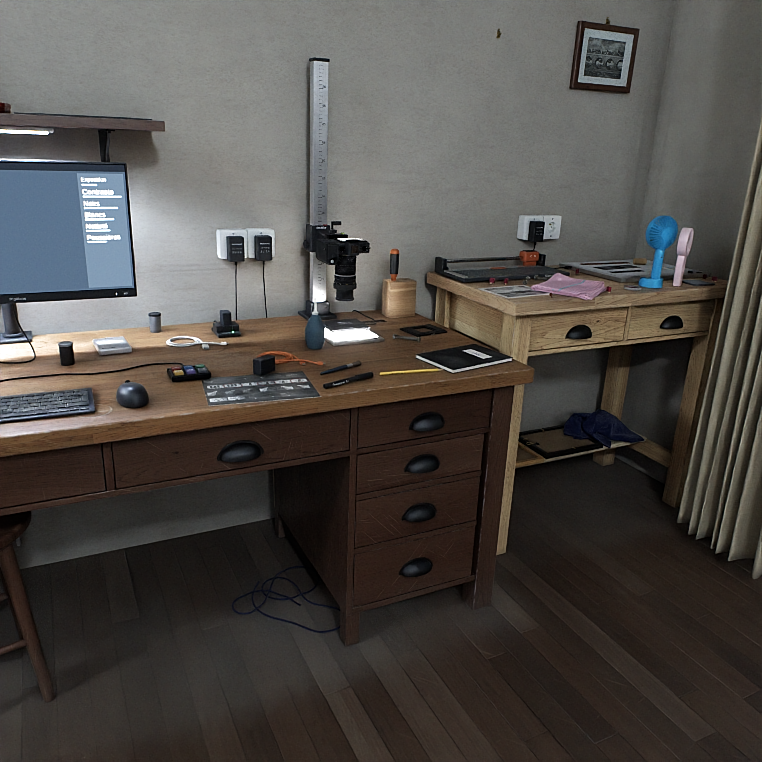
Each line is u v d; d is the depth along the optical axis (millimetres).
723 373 2117
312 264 2098
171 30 1811
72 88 1754
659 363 2737
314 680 1701
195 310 2072
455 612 1970
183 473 1459
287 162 2053
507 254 2509
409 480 1735
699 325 2345
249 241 2041
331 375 1633
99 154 1828
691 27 2436
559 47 2333
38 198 1570
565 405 2882
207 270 2050
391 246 2292
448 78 2193
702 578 2172
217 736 1531
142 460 1410
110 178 1622
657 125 2615
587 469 2889
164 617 1903
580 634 1899
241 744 1514
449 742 1538
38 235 1594
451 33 2150
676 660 1815
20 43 1677
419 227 2316
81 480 1368
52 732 1525
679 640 1891
